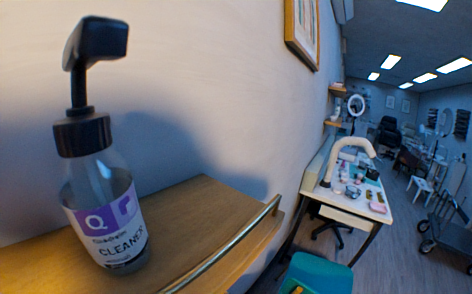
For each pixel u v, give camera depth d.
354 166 1.189
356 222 0.711
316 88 0.654
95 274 0.062
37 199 0.069
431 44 0.830
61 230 0.082
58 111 0.077
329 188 0.864
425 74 1.727
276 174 0.458
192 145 0.192
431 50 0.942
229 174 0.268
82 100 0.052
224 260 0.093
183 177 0.193
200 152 0.205
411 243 0.881
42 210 0.072
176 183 0.186
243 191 0.323
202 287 0.073
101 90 0.100
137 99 0.127
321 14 0.585
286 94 0.376
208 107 0.195
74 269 0.058
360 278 0.786
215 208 0.147
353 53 2.768
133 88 0.121
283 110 0.382
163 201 0.149
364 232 1.273
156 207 0.139
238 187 0.303
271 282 0.932
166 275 0.077
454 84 1.126
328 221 1.390
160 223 0.121
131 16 0.095
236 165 0.277
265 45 0.256
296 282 0.322
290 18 0.277
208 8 0.148
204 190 0.175
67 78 0.075
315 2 0.438
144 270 0.077
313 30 0.446
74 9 0.057
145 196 0.153
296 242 1.305
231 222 0.130
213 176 0.237
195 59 0.161
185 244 0.104
